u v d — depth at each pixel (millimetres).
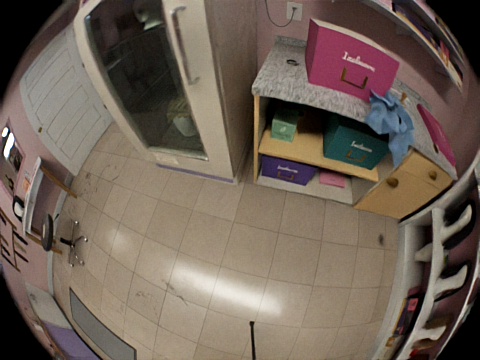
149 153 999
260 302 885
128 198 1236
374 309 737
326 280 914
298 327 781
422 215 706
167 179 1299
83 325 570
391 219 1046
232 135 768
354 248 988
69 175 1322
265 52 819
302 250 1020
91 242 1048
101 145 1583
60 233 1055
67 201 1248
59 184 968
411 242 827
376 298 779
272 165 1010
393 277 823
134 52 618
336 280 904
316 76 459
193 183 1272
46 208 909
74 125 1150
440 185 460
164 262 1009
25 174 420
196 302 889
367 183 862
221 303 888
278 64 566
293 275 951
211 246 1059
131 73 688
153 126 1074
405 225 902
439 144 350
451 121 380
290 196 1193
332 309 811
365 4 234
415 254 764
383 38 390
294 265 980
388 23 253
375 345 508
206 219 1143
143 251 1040
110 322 718
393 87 574
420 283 623
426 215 713
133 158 1428
